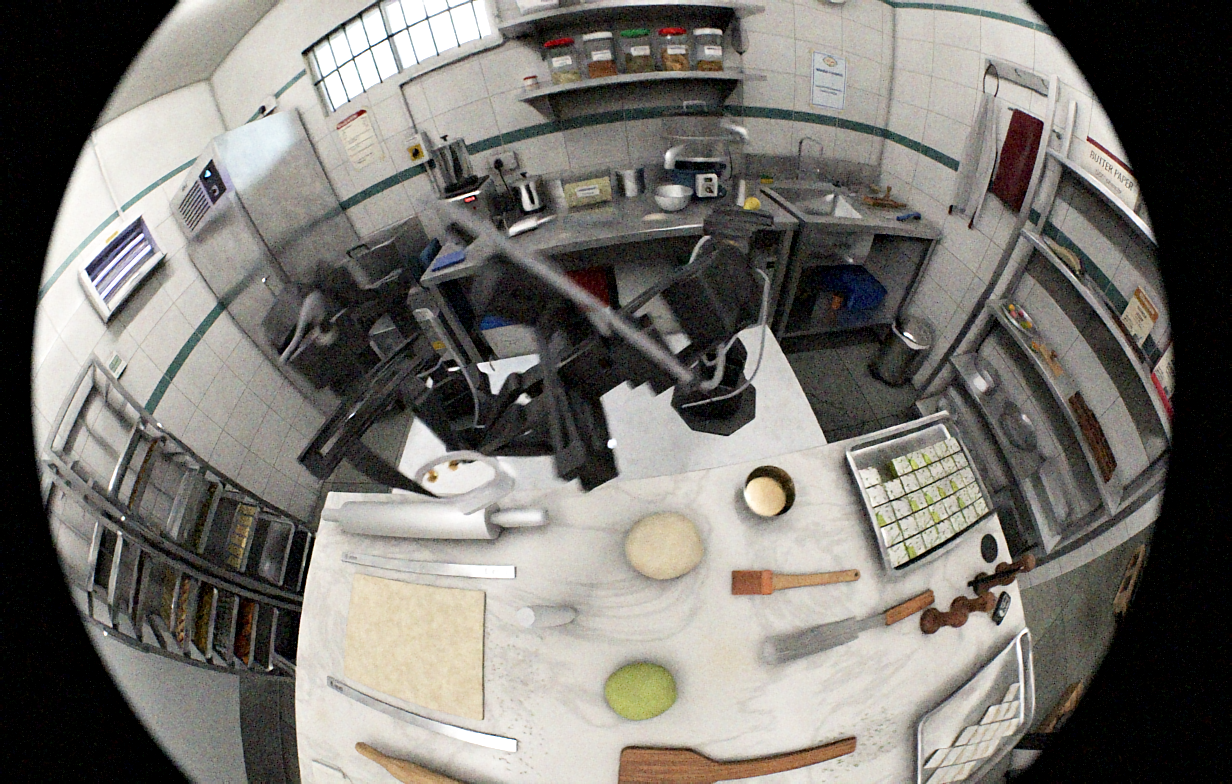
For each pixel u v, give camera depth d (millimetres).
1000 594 198
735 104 1108
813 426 651
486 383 884
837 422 1376
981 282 783
